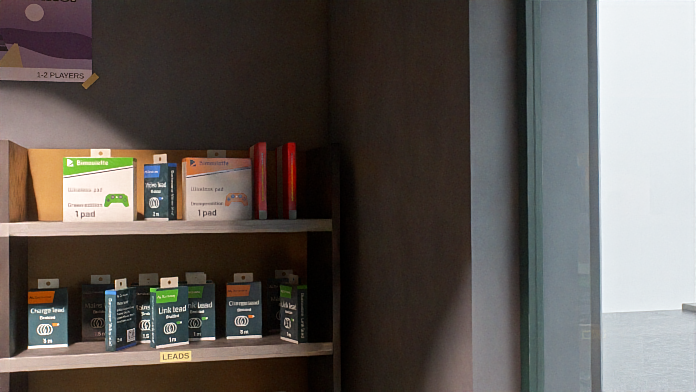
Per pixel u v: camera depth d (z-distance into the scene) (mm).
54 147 2310
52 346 2099
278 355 2445
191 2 2408
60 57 2315
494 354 1443
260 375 2431
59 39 2315
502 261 1449
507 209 1453
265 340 2182
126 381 2337
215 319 2401
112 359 2007
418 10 1701
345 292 2317
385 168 1934
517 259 1456
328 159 2180
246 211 2212
